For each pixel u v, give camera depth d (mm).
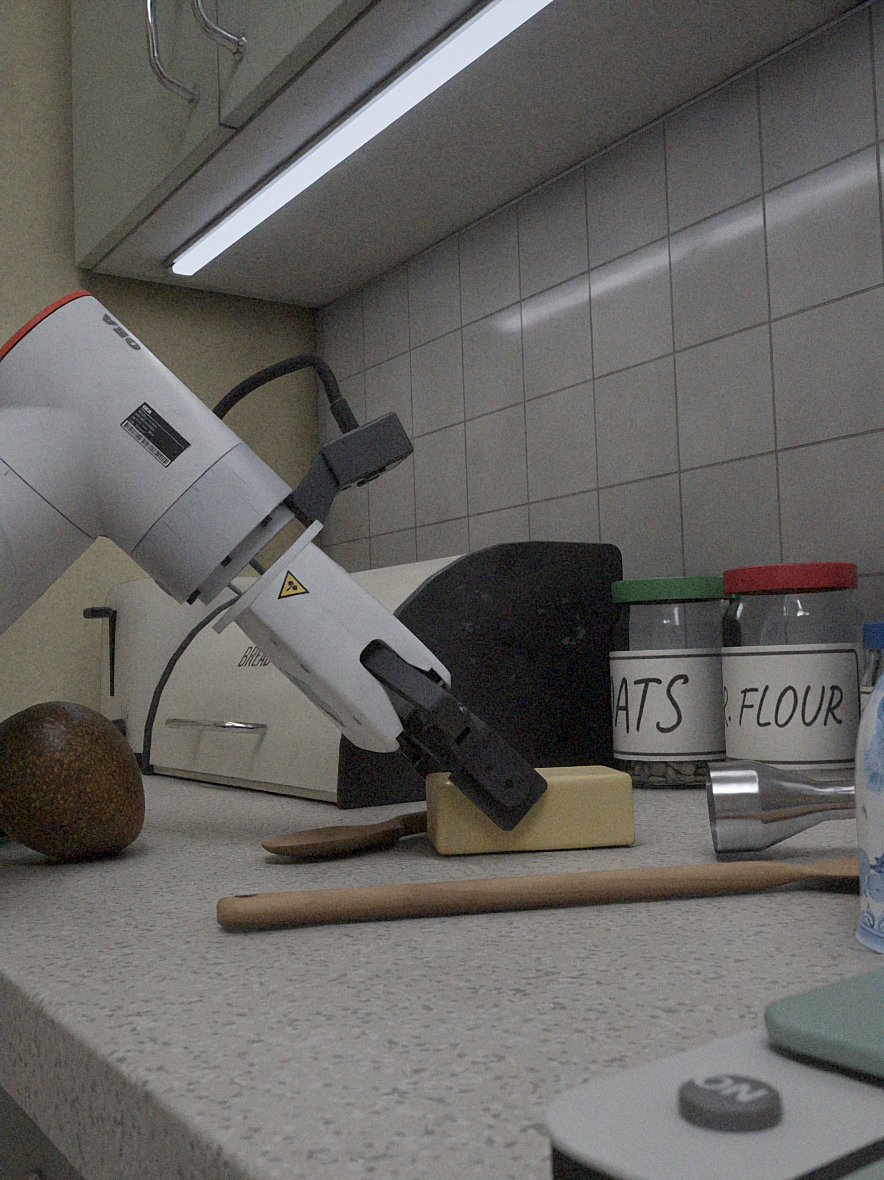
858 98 823
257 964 375
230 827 703
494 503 1174
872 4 814
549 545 883
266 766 875
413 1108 249
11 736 567
